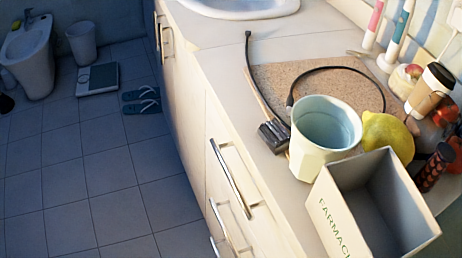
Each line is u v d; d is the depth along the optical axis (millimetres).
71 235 1118
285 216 363
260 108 487
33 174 1289
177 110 1082
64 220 1159
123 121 1586
